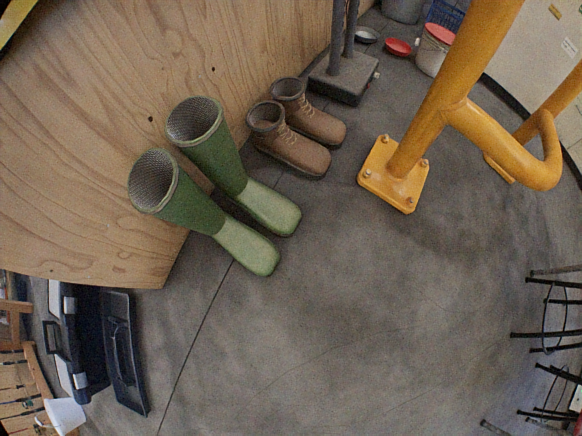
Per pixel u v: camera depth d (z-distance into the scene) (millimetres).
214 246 643
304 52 760
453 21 945
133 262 429
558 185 717
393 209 672
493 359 503
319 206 676
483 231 646
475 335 541
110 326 532
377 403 500
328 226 658
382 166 680
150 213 278
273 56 601
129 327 510
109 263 343
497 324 543
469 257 621
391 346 554
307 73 853
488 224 653
